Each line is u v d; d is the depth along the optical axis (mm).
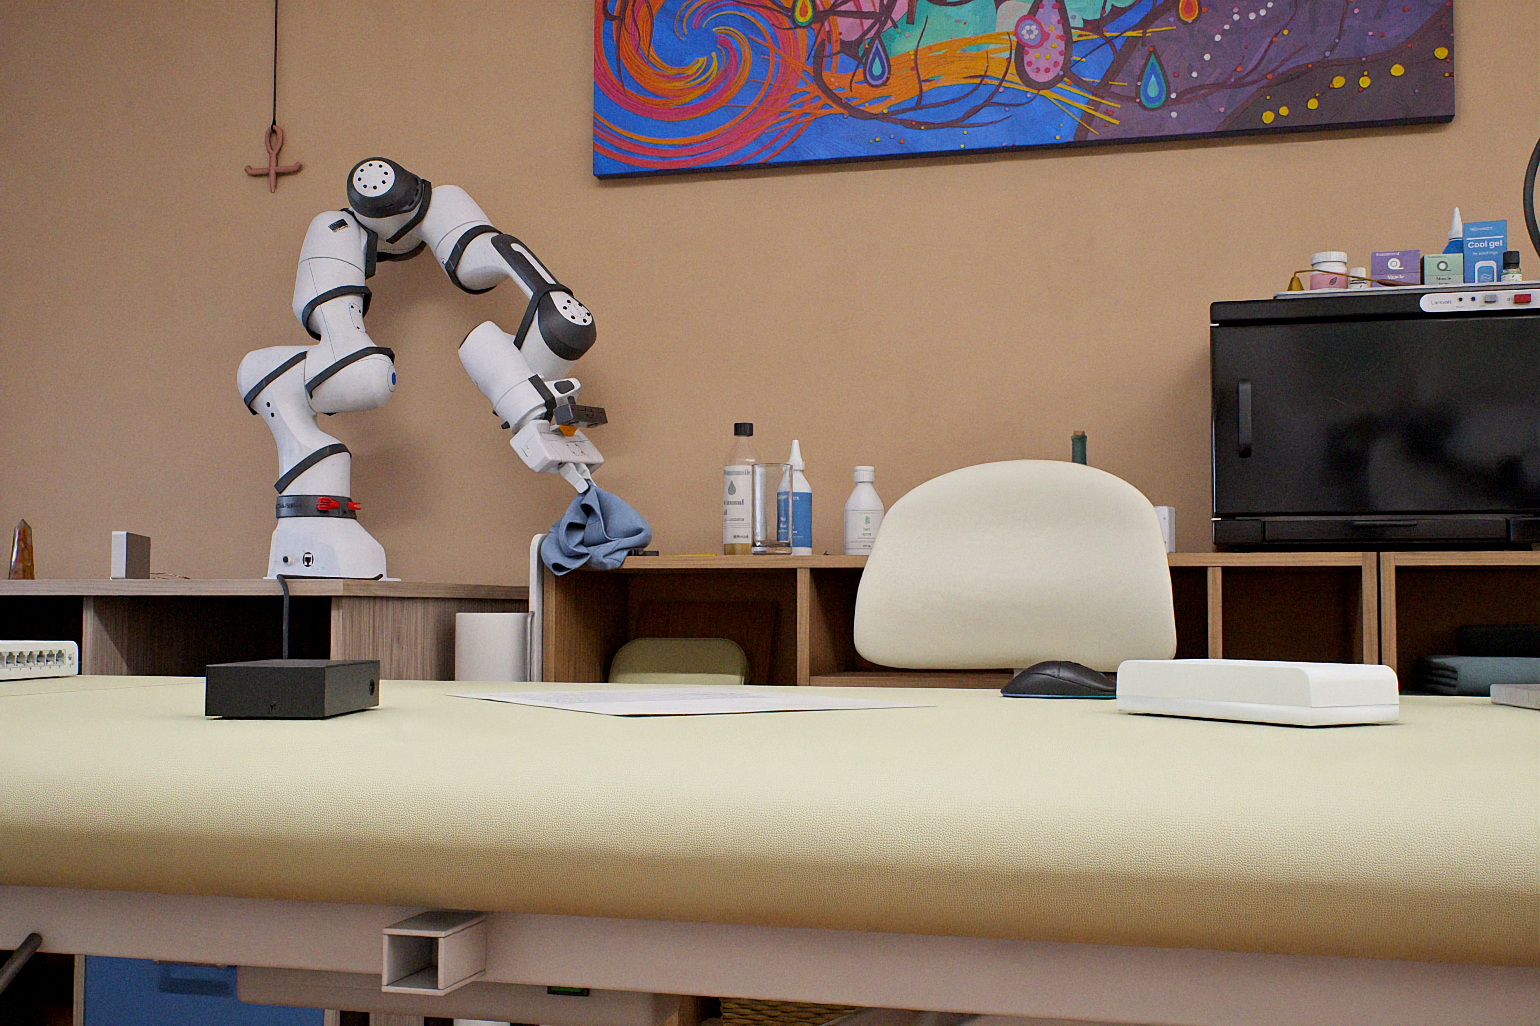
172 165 3067
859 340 2712
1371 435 2202
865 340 2710
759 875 717
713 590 2737
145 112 3088
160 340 3054
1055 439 2622
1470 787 664
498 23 2910
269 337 2995
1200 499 2559
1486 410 2167
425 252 2924
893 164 2712
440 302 2911
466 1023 2403
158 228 3067
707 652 2629
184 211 3055
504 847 746
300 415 2626
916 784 714
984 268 2665
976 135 2640
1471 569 2341
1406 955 664
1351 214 2523
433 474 2898
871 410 2701
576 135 2860
